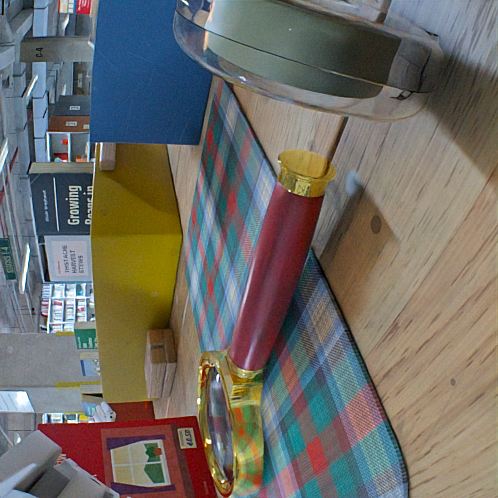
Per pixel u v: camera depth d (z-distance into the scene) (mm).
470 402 100
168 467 388
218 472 290
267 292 184
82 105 7559
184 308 497
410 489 120
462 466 99
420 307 123
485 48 90
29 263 11410
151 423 430
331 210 176
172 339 579
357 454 148
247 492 248
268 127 241
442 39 105
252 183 260
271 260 174
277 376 225
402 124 128
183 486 373
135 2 296
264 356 216
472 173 101
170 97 369
